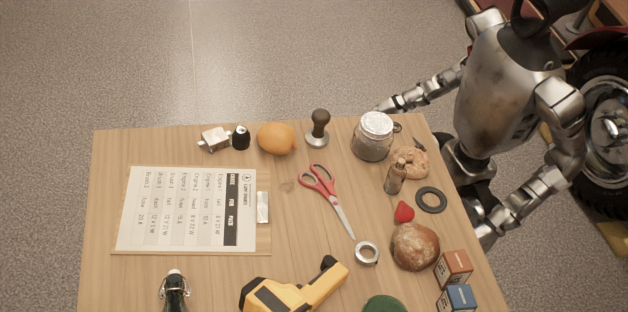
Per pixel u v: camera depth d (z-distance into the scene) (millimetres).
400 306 1027
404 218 1173
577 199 2416
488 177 1470
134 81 2641
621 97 2173
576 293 2106
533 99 1192
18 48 2718
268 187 1229
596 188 2281
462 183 1466
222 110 2569
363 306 1018
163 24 2950
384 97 2734
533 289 2100
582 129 1186
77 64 2682
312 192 1236
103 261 1077
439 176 1303
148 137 1297
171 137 1304
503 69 1215
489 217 1312
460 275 1066
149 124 2469
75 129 2409
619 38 2349
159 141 1292
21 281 1929
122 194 1180
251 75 2748
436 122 2651
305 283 1087
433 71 2903
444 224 1213
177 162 1256
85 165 2286
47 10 2935
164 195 1188
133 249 1096
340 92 2728
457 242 1185
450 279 1070
